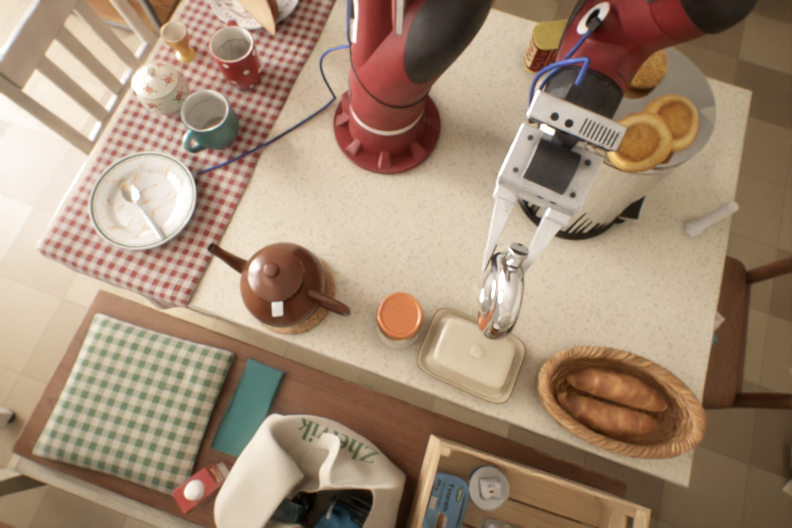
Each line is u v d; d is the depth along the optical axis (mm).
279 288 744
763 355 1651
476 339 809
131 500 1065
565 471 1094
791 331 1678
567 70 523
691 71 693
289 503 916
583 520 1052
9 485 1042
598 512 1058
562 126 466
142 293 871
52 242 878
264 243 899
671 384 799
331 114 977
